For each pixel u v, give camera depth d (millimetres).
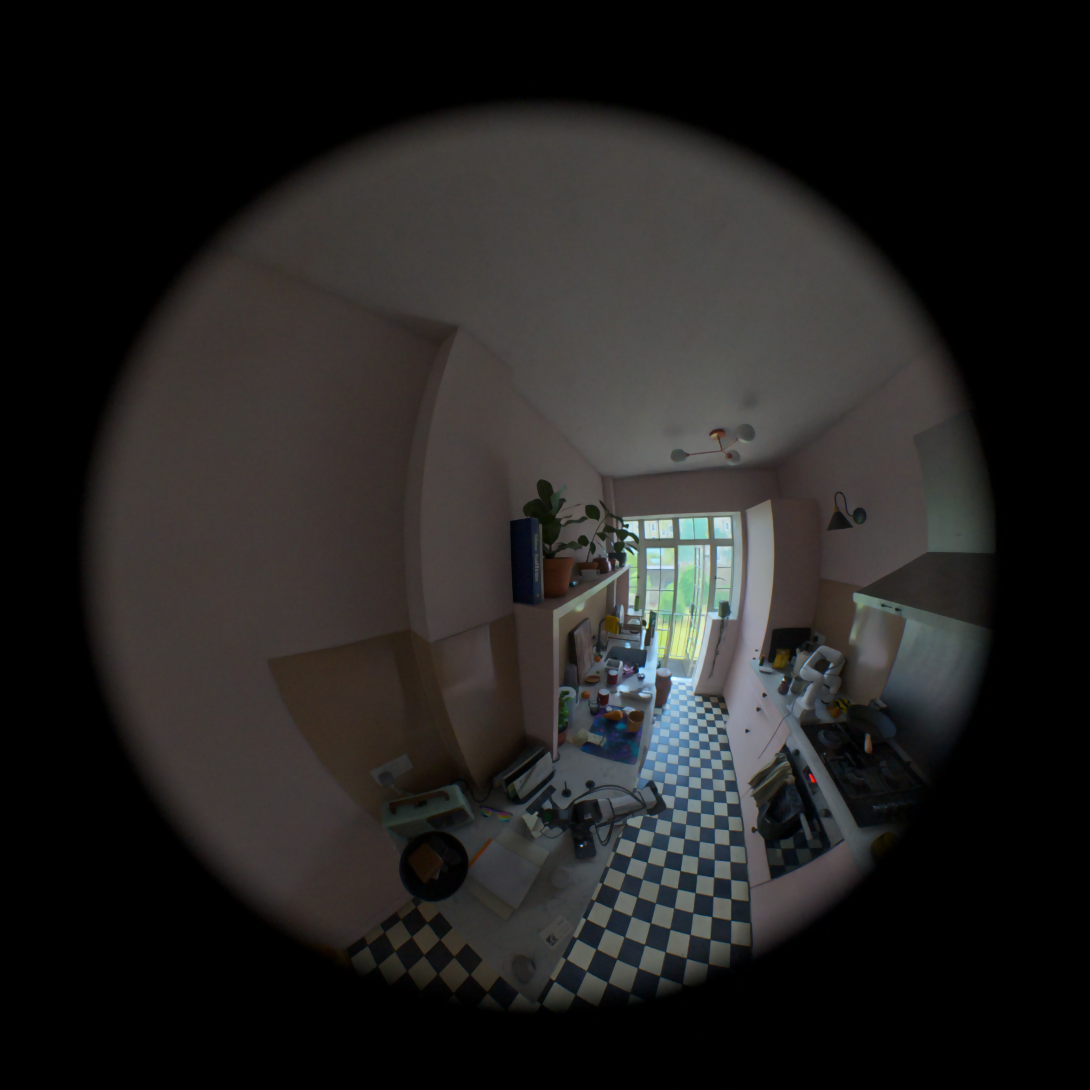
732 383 485
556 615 616
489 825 286
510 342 510
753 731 576
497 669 600
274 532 191
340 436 295
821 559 606
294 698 169
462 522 515
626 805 247
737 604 1494
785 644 771
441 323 361
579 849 191
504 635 640
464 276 201
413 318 302
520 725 682
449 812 254
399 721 388
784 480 995
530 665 664
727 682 1388
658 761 945
